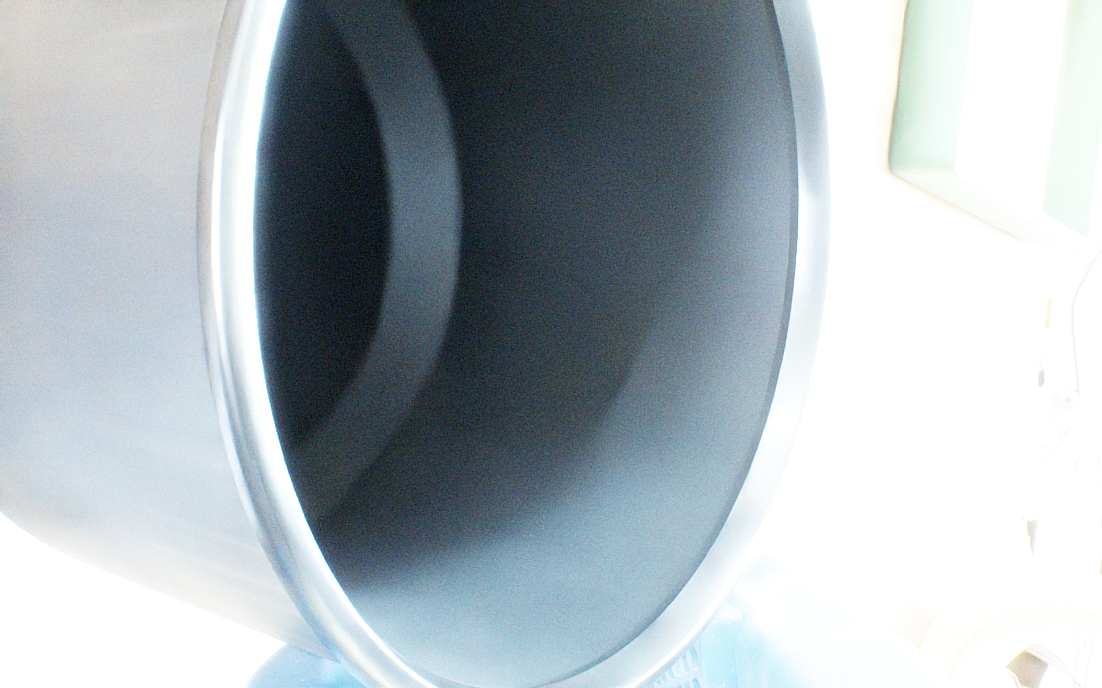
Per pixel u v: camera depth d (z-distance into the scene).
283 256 0.196
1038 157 0.557
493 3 0.161
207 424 0.088
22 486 0.116
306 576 0.088
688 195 0.160
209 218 0.081
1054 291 3.166
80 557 0.129
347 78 0.178
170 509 0.098
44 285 0.098
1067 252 3.165
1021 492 0.604
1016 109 0.529
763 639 0.146
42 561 0.204
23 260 0.099
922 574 0.512
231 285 0.081
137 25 0.091
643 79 0.157
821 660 0.135
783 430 0.149
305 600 0.090
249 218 0.081
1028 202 0.553
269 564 0.094
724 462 0.149
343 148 0.185
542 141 0.170
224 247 0.081
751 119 0.152
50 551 0.205
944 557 0.530
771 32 0.145
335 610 0.091
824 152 0.149
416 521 0.159
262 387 0.083
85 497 0.108
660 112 0.158
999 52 0.507
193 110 0.085
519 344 0.173
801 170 0.150
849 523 0.451
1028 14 0.529
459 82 0.173
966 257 0.518
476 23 0.165
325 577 0.090
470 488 0.162
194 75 0.085
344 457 0.172
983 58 0.492
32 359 0.102
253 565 0.096
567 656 0.127
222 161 0.080
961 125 0.432
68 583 0.208
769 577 0.165
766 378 0.152
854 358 0.442
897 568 0.490
